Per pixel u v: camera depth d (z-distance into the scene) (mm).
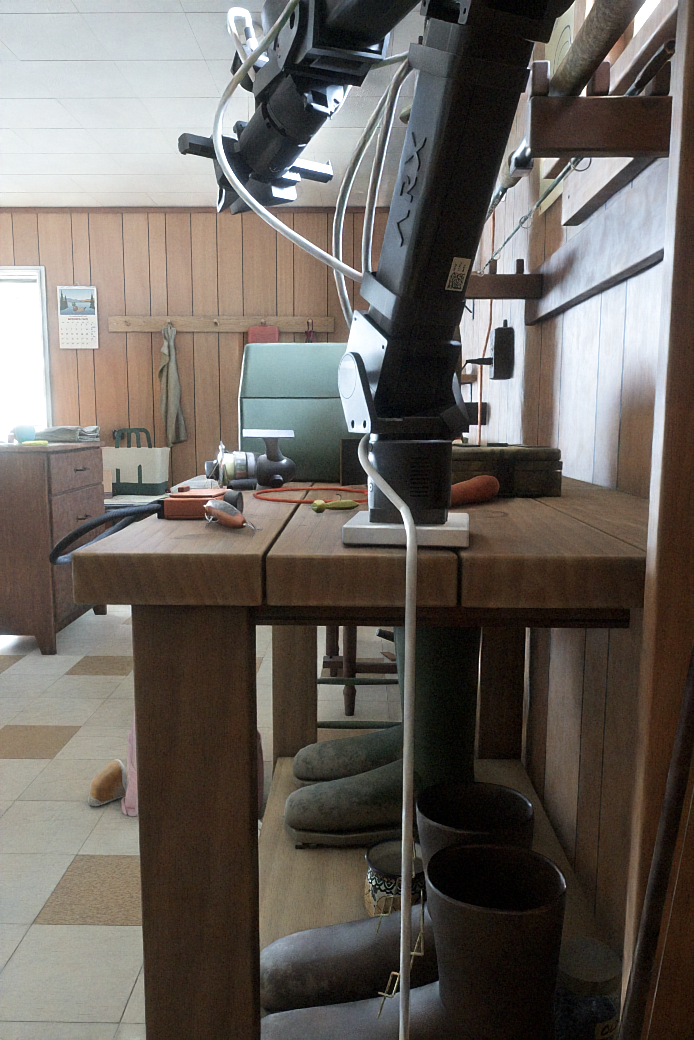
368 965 829
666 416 457
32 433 3205
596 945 831
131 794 1804
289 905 1056
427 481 550
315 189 4274
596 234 1020
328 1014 758
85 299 4713
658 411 466
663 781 487
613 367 1023
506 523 674
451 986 705
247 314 4721
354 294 4693
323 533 615
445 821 892
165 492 4597
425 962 824
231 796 577
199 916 590
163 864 585
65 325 4736
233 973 596
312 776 1355
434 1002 727
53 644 3012
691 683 422
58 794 1905
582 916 1034
